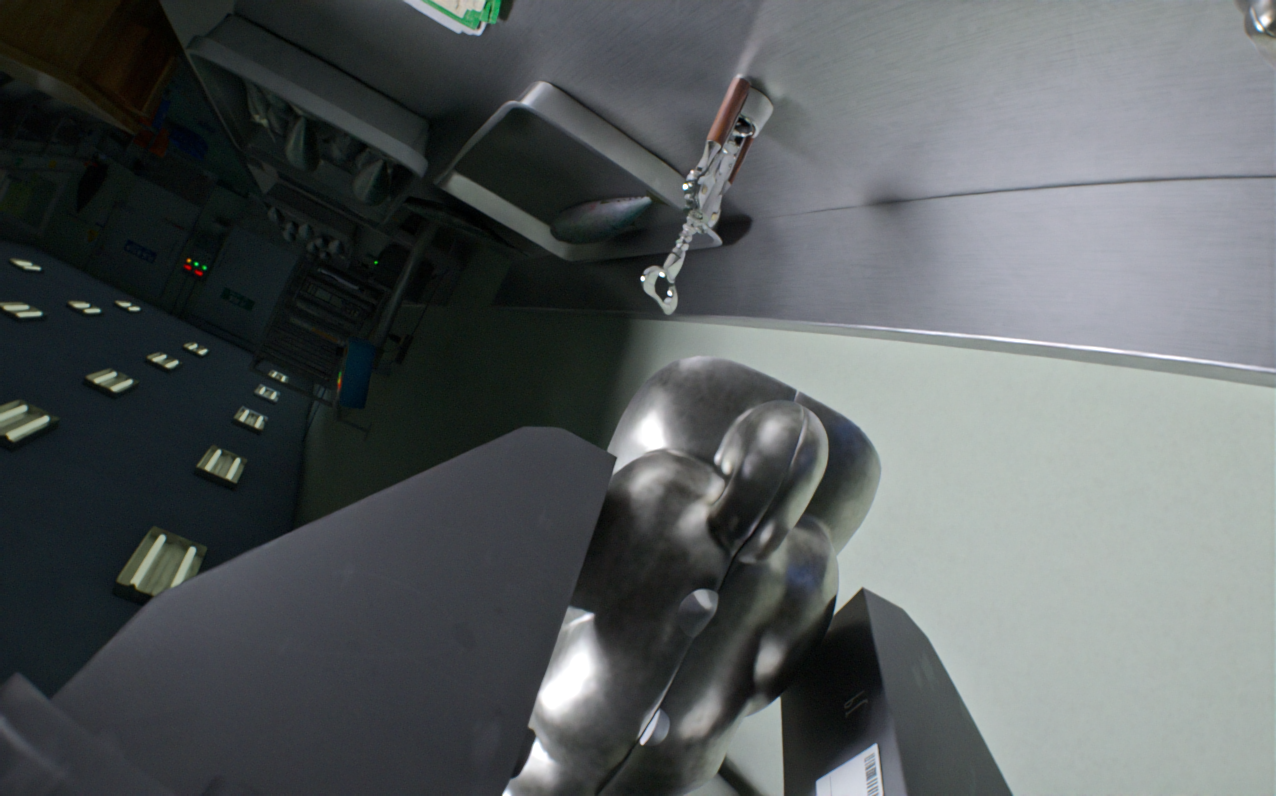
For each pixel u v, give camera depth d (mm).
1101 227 296
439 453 1319
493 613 59
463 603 58
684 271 700
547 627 61
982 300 356
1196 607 204
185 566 2289
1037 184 342
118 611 1791
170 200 8660
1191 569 213
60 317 4930
